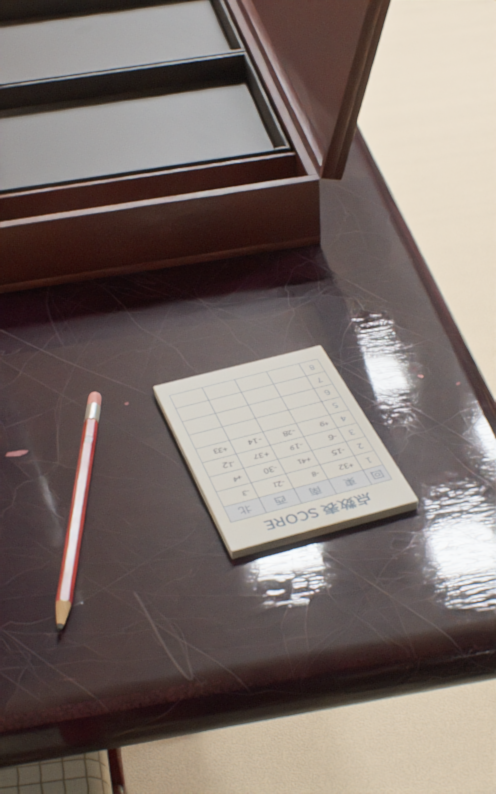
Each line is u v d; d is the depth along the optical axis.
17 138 1.069
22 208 0.990
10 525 0.816
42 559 0.796
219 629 0.754
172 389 0.887
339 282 0.970
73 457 0.855
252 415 0.866
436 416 0.867
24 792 1.008
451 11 2.528
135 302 0.964
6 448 0.864
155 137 1.061
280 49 1.090
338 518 0.800
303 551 0.791
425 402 0.877
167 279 0.981
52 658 0.744
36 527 0.814
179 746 1.422
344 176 1.065
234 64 1.115
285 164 1.009
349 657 0.739
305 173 0.984
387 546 0.791
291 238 0.996
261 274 0.980
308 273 0.979
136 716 0.726
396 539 0.795
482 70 2.371
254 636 0.749
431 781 1.379
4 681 0.735
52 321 0.952
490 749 1.402
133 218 0.963
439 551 0.787
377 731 1.424
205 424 0.862
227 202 0.970
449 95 2.317
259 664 0.736
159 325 0.944
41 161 1.044
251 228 0.985
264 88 1.079
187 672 0.734
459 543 0.791
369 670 0.738
